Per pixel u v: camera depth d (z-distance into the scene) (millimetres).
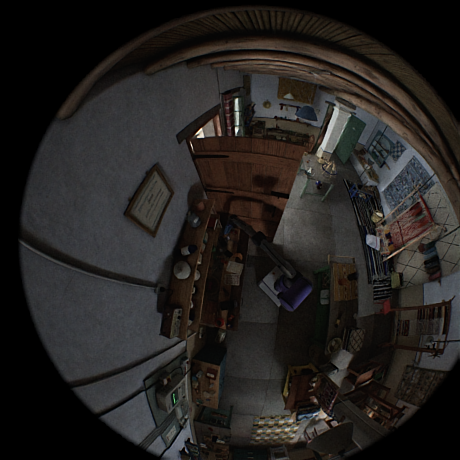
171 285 1002
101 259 359
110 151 283
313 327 2102
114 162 336
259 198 1550
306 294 777
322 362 1541
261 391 1534
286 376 1687
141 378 375
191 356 1293
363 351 1730
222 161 1132
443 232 844
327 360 1518
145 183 598
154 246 808
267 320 2181
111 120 188
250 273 2519
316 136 4085
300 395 1141
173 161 835
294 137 4322
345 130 3331
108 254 407
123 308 471
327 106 2704
